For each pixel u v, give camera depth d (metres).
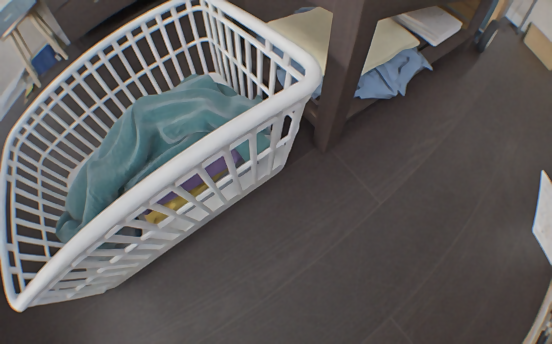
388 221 0.429
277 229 0.432
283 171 0.481
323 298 0.377
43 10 0.571
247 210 0.449
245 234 0.430
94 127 0.564
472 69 0.637
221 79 0.546
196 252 0.417
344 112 0.376
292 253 0.413
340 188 0.462
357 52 0.248
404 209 0.438
